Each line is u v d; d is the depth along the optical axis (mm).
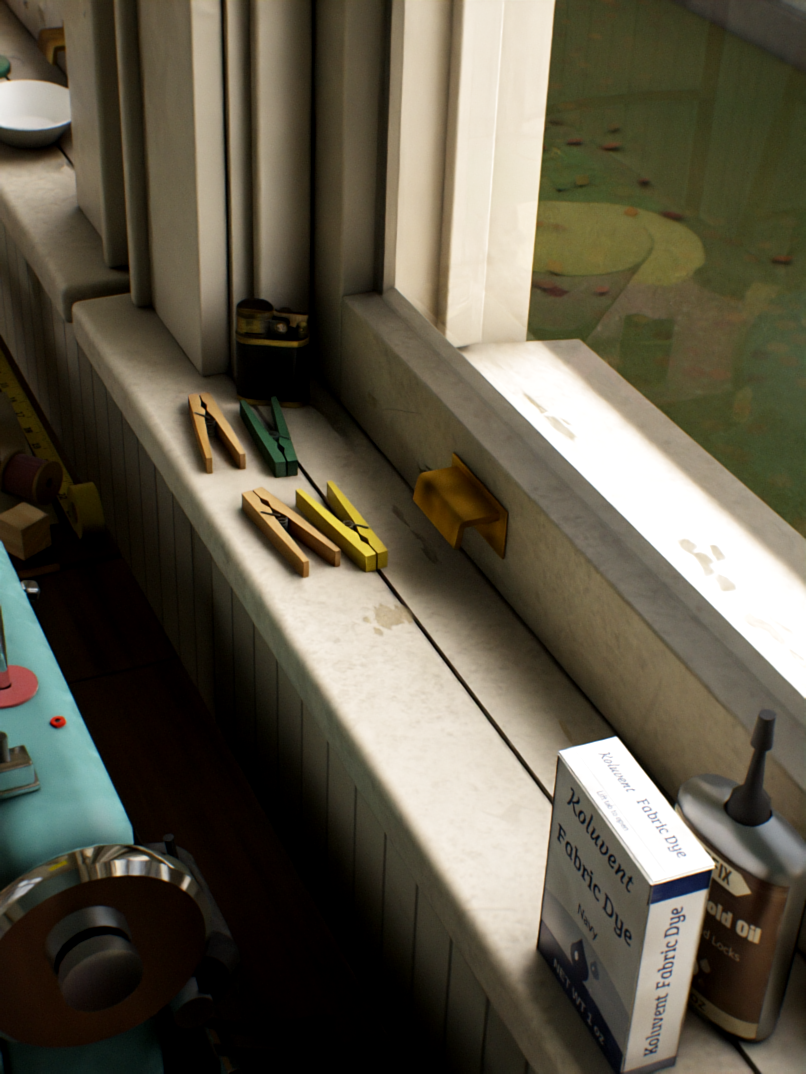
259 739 1153
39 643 767
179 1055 774
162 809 978
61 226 1205
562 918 631
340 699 784
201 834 963
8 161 1301
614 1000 602
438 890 698
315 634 824
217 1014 859
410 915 940
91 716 1044
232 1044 843
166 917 659
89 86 1133
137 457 1308
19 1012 652
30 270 1539
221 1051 804
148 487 1296
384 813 741
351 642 819
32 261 1194
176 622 1302
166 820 971
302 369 991
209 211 974
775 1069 619
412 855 719
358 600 848
